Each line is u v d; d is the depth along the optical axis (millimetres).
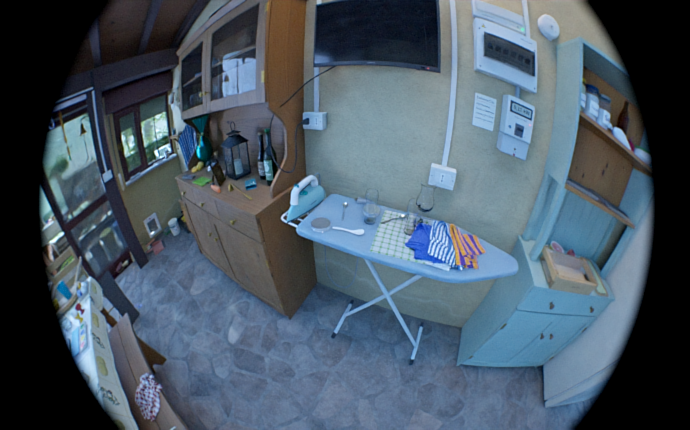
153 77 1186
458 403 711
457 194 879
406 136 874
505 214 788
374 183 1052
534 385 542
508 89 548
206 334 1076
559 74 328
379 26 585
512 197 739
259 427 597
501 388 676
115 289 684
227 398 705
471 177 813
